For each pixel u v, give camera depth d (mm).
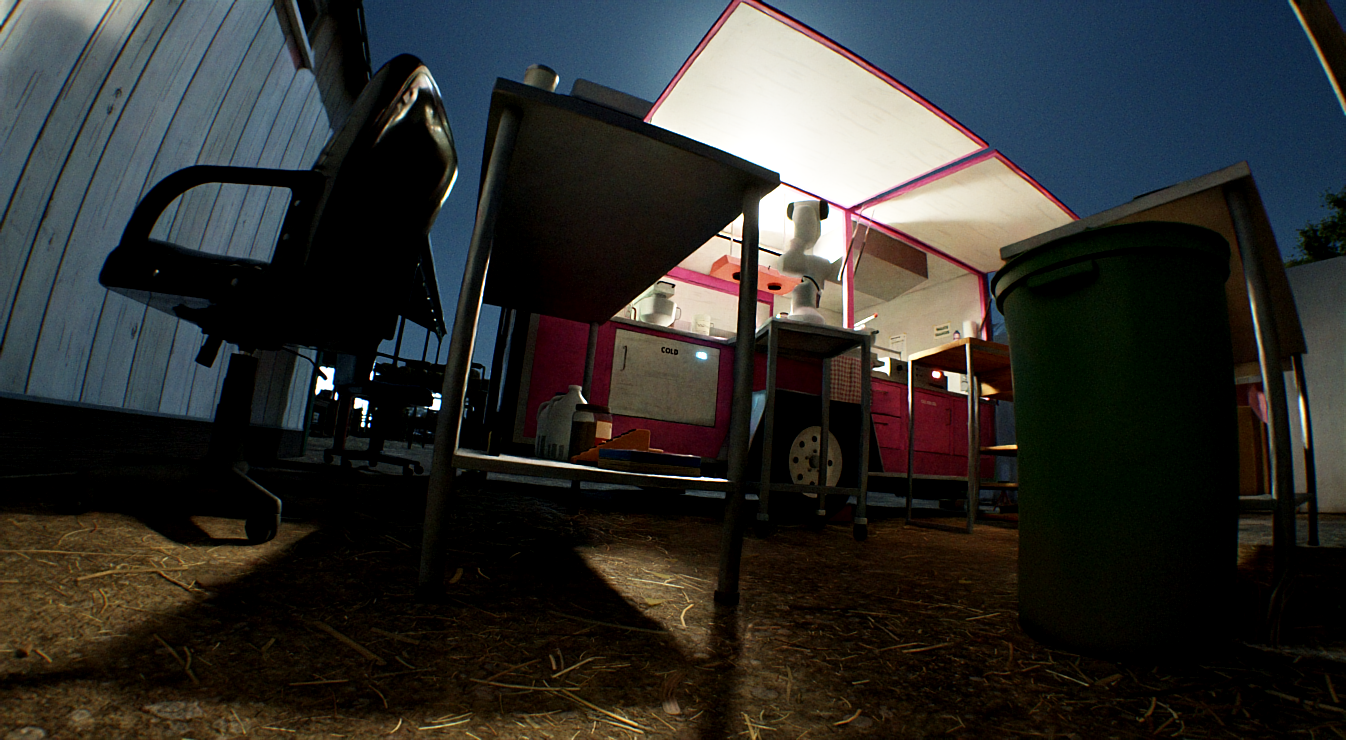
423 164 1121
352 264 940
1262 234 749
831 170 2655
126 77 794
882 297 3986
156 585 435
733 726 392
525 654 512
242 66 1286
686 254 1365
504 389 2079
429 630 532
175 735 222
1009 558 1377
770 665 545
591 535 1469
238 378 909
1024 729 356
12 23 458
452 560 905
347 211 861
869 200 3239
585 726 372
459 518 1453
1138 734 310
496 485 2990
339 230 851
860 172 2614
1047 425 635
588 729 367
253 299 750
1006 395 2708
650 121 2364
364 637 470
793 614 774
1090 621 518
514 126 790
